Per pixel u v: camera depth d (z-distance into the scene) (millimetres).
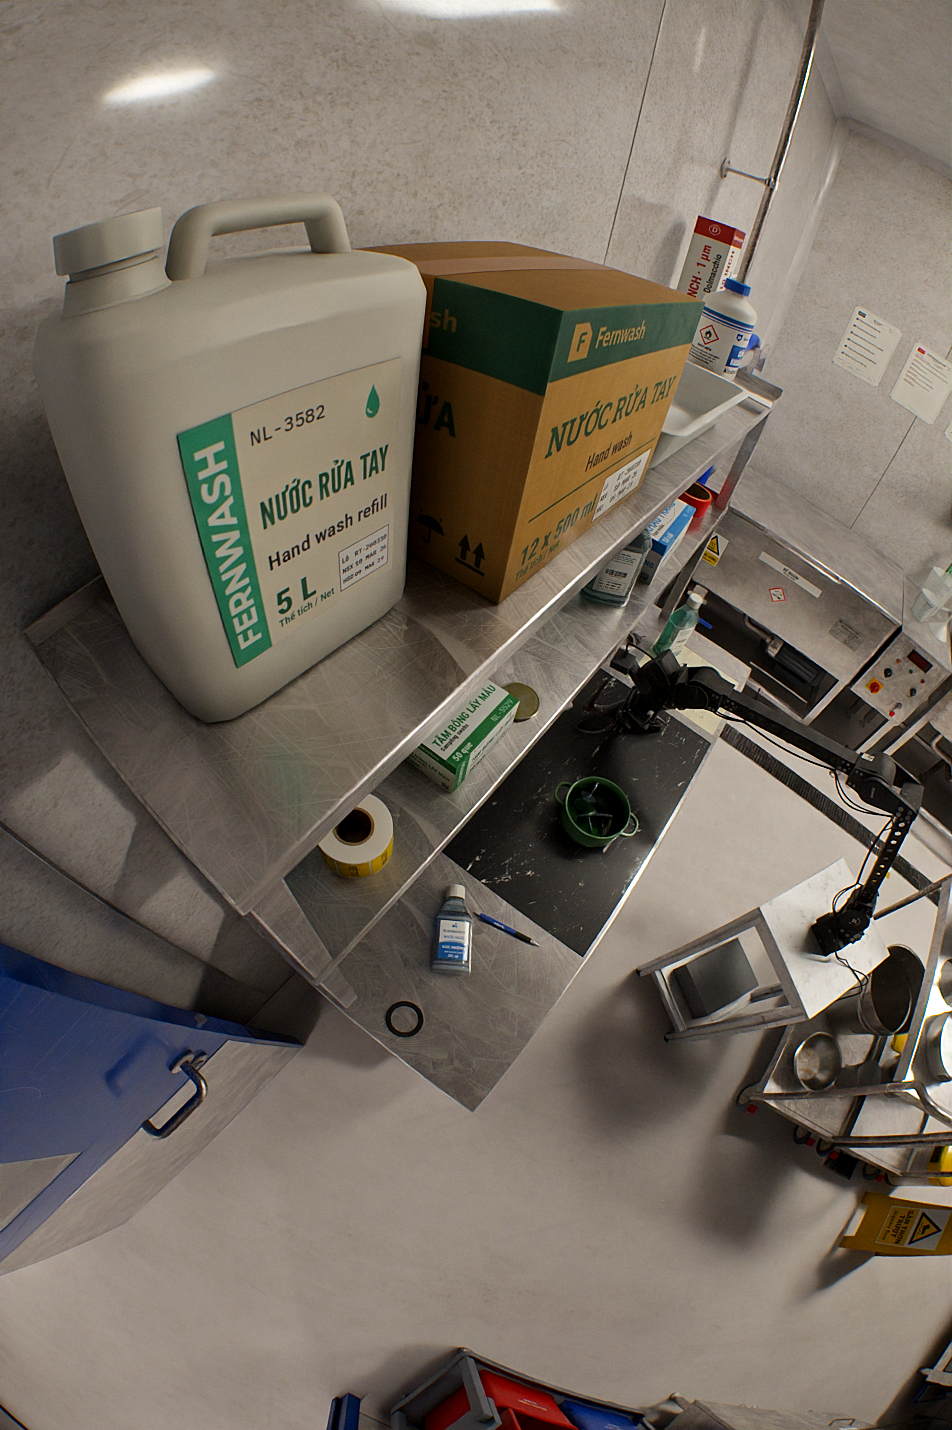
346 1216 1223
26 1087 351
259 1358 818
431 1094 1502
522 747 729
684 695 1032
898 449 1748
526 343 256
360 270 190
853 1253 1087
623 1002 1738
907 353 1435
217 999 1154
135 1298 854
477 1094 801
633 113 408
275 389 198
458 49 221
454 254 321
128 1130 650
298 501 254
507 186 410
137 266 140
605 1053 1629
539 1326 1021
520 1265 1170
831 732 2585
